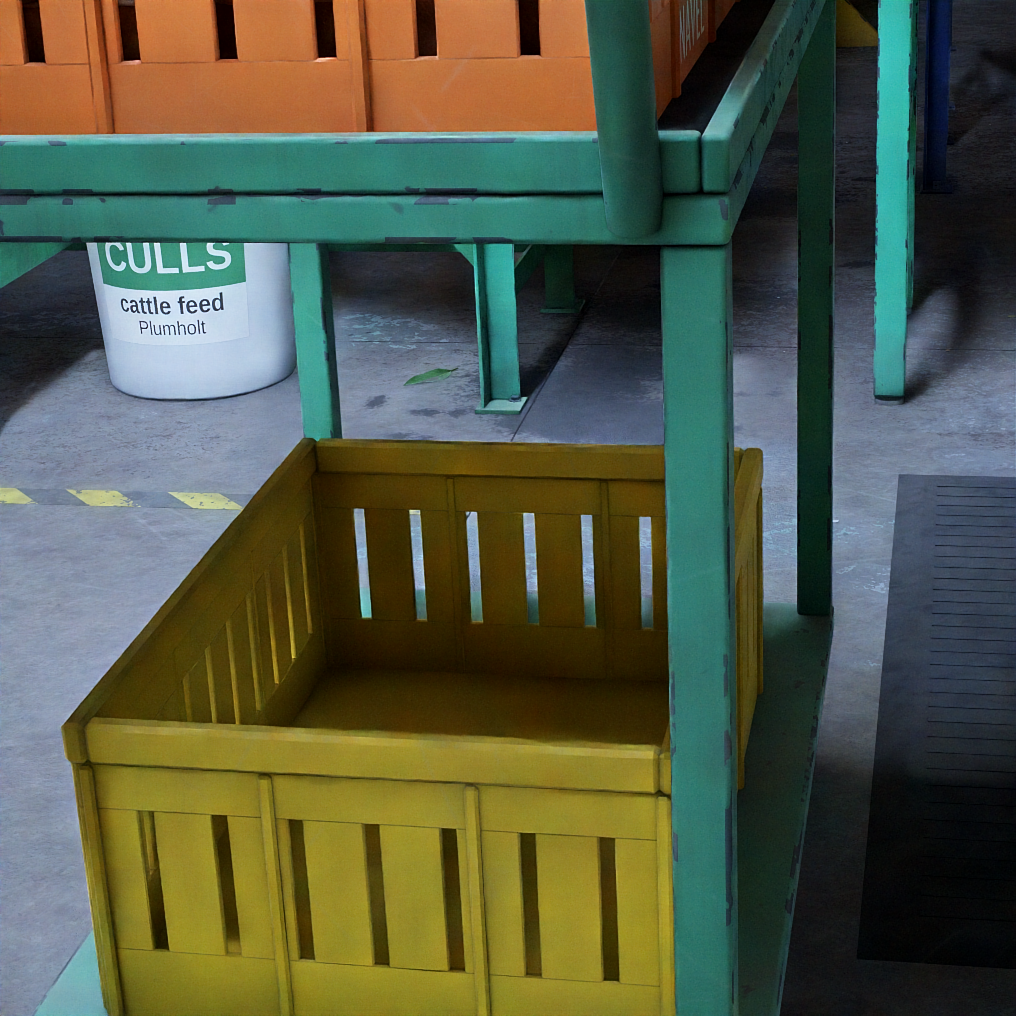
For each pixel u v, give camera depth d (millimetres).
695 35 1186
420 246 3292
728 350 933
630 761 1197
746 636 1595
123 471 2709
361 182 929
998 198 3831
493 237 927
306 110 968
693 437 944
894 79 2661
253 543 1562
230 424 2861
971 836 1776
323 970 1291
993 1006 1564
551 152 909
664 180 904
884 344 2782
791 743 1628
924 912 1673
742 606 1512
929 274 3388
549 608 1719
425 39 967
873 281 3365
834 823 1819
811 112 1689
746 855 1480
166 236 955
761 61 1050
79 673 2162
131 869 1291
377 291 3439
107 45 975
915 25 3032
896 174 2702
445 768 1221
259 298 2942
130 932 1308
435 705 1701
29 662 2192
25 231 967
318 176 932
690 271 918
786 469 2610
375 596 1744
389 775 1230
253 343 2957
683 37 1134
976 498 2478
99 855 1288
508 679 1739
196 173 942
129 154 945
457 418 2842
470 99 952
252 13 957
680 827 1014
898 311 2764
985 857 1744
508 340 2856
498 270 2824
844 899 1708
